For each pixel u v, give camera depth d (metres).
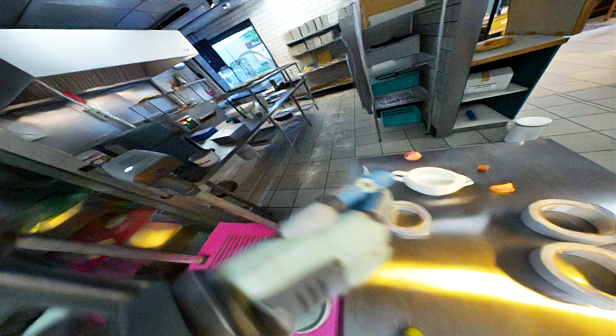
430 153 0.625
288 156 2.561
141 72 3.643
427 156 0.617
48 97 2.581
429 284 0.336
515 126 1.358
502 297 0.293
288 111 3.465
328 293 0.076
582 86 1.778
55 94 2.621
